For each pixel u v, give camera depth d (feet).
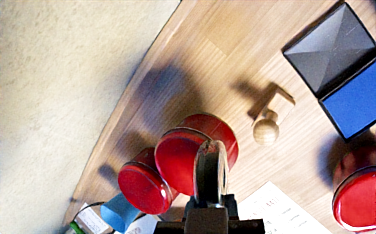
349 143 0.958
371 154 0.845
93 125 1.140
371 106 0.816
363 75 0.790
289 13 0.870
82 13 0.488
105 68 0.812
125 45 0.802
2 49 0.342
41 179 1.011
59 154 1.013
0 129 0.495
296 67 0.936
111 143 1.457
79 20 0.500
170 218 1.682
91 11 0.511
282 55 0.953
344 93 0.854
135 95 1.135
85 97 0.847
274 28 0.922
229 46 1.033
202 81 1.154
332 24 0.802
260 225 0.629
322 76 0.903
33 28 0.385
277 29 0.918
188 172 1.108
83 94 0.816
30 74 0.481
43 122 0.696
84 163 1.501
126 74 1.013
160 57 1.003
